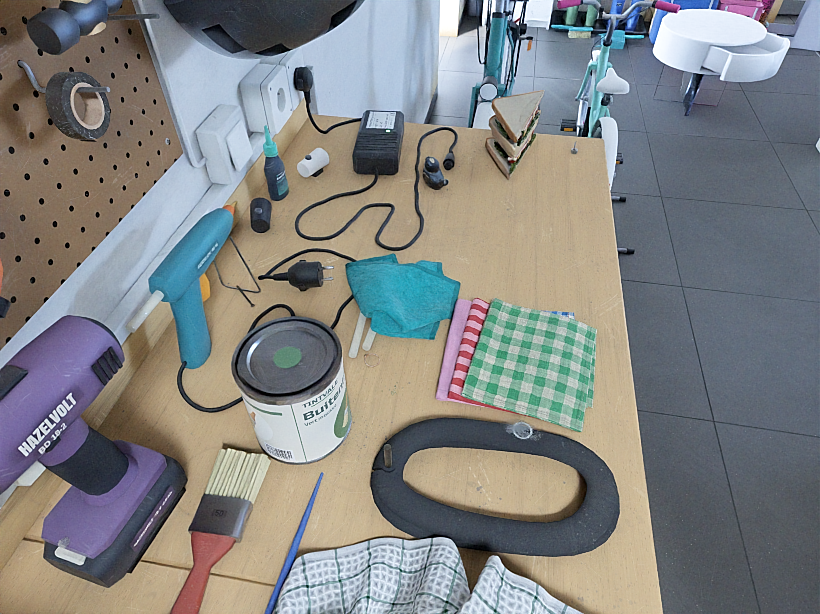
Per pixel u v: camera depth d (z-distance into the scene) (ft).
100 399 2.028
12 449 1.224
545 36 12.771
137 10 2.073
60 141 1.692
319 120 3.723
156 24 2.189
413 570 1.663
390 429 2.038
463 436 1.949
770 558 4.592
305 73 3.188
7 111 1.505
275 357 1.789
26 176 1.588
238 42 2.053
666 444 5.328
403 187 3.159
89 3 1.479
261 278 2.544
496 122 3.227
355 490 1.871
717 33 9.171
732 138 9.451
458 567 1.603
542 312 2.377
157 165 2.173
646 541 1.753
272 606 1.595
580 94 8.876
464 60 11.823
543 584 1.663
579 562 1.708
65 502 1.625
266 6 1.916
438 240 2.819
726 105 10.306
